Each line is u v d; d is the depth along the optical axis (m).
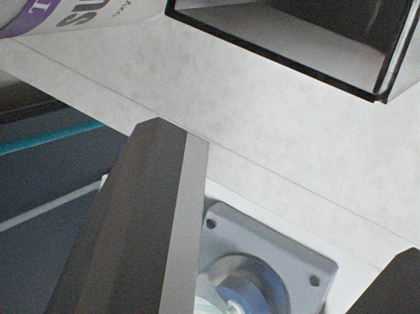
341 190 0.308
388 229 0.304
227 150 0.326
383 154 0.297
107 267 0.059
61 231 0.578
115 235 0.063
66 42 0.347
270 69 0.308
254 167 0.322
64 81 0.353
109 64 0.340
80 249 0.077
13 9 0.215
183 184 0.076
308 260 0.678
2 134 0.453
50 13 0.233
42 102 0.548
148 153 0.078
